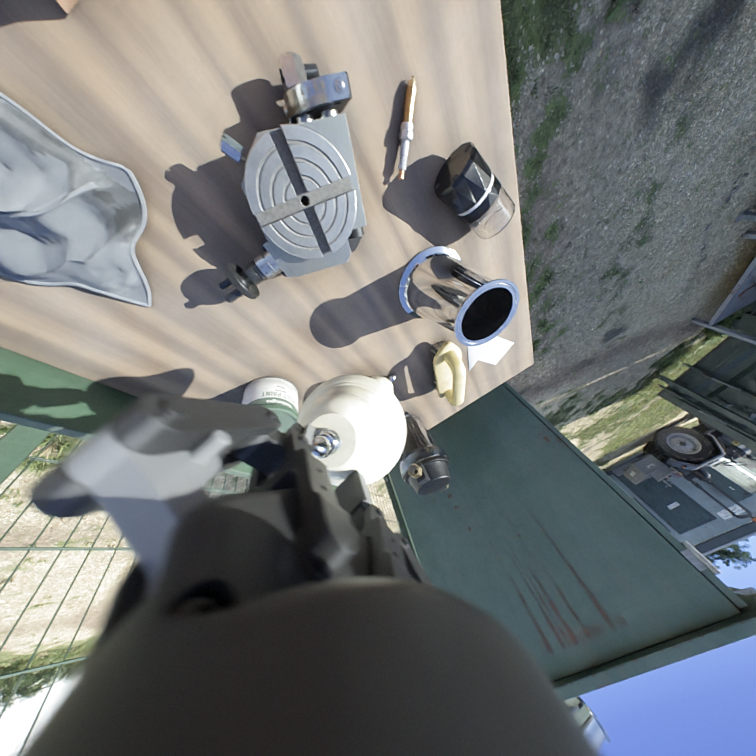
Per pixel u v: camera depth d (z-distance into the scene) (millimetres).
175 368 338
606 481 652
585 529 622
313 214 228
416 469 457
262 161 188
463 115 254
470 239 348
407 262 341
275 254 244
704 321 2564
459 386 444
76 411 282
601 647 514
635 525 582
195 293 286
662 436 6117
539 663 545
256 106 208
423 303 330
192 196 232
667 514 7148
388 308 381
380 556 71
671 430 6090
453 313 286
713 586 484
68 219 200
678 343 2957
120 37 169
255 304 315
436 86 234
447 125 256
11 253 205
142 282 261
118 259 233
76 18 160
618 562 564
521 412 867
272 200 205
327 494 70
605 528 605
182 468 51
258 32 185
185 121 202
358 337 400
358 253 313
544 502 696
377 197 279
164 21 170
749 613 446
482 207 274
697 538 6645
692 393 3166
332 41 198
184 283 276
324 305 345
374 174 264
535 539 663
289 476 81
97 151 198
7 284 232
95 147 196
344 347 405
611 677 473
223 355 348
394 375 477
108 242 217
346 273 325
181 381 354
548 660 541
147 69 181
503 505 744
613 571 561
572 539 625
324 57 202
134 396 345
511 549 678
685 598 493
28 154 174
